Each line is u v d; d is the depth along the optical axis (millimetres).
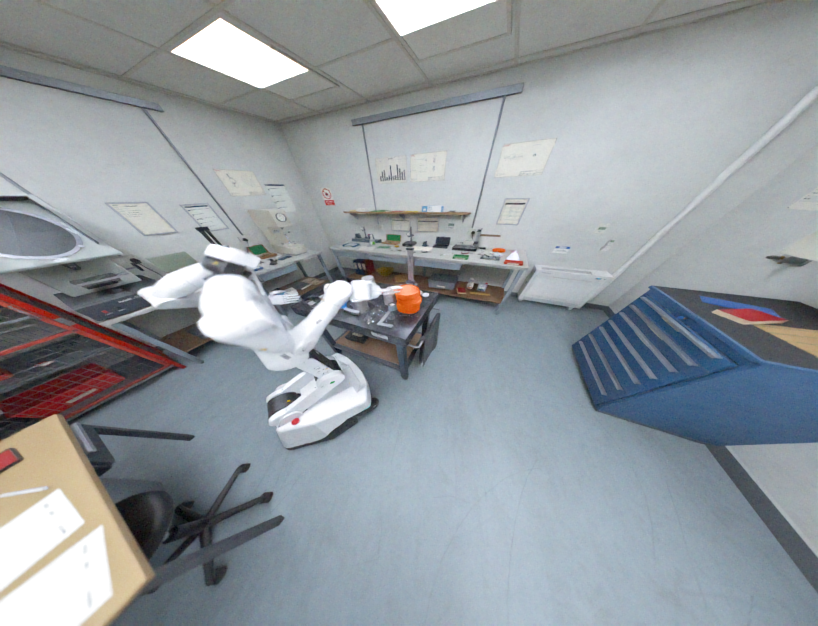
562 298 2225
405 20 907
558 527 843
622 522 851
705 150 1238
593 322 2113
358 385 1201
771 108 1061
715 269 1344
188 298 675
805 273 965
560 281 2083
